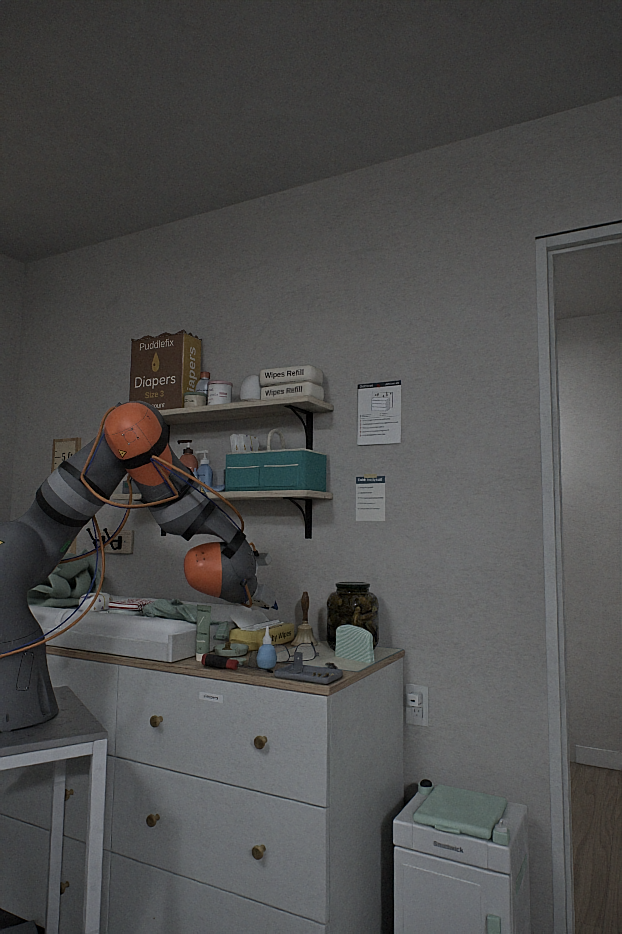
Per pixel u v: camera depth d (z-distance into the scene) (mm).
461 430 1845
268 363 2190
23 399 2791
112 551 2429
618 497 3343
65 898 1715
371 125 1865
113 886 1641
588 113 1760
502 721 1716
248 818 1471
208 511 1475
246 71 1648
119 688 1695
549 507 1711
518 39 1532
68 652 1794
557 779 1638
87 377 2612
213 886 1504
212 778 1528
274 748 1456
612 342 3429
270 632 1829
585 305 3346
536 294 1780
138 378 2295
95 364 2596
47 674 1447
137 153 2016
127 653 1694
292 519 2086
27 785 1825
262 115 1824
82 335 2650
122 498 2211
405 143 1950
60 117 1841
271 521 2124
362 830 1544
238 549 1490
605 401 3417
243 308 2264
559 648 1693
